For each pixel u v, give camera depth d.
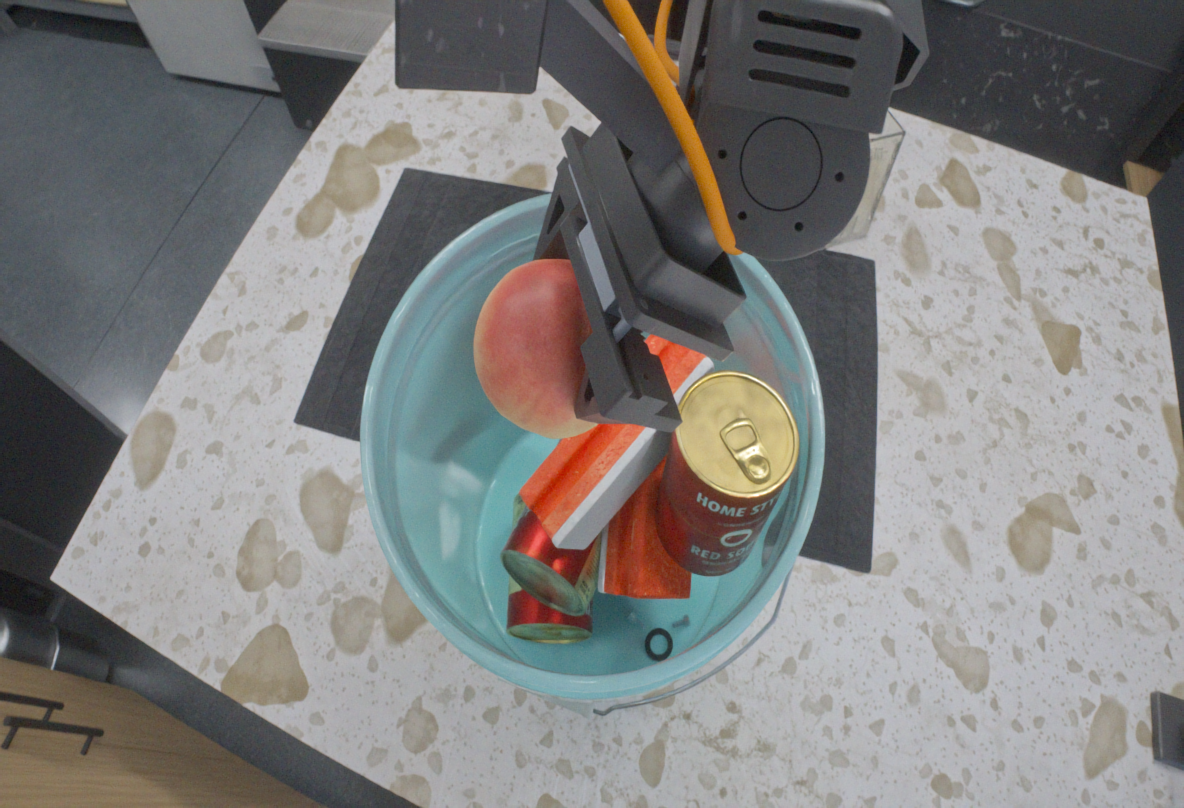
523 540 0.495
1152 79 1.701
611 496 0.446
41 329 1.800
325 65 1.809
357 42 1.536
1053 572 0.637
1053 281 0.801
